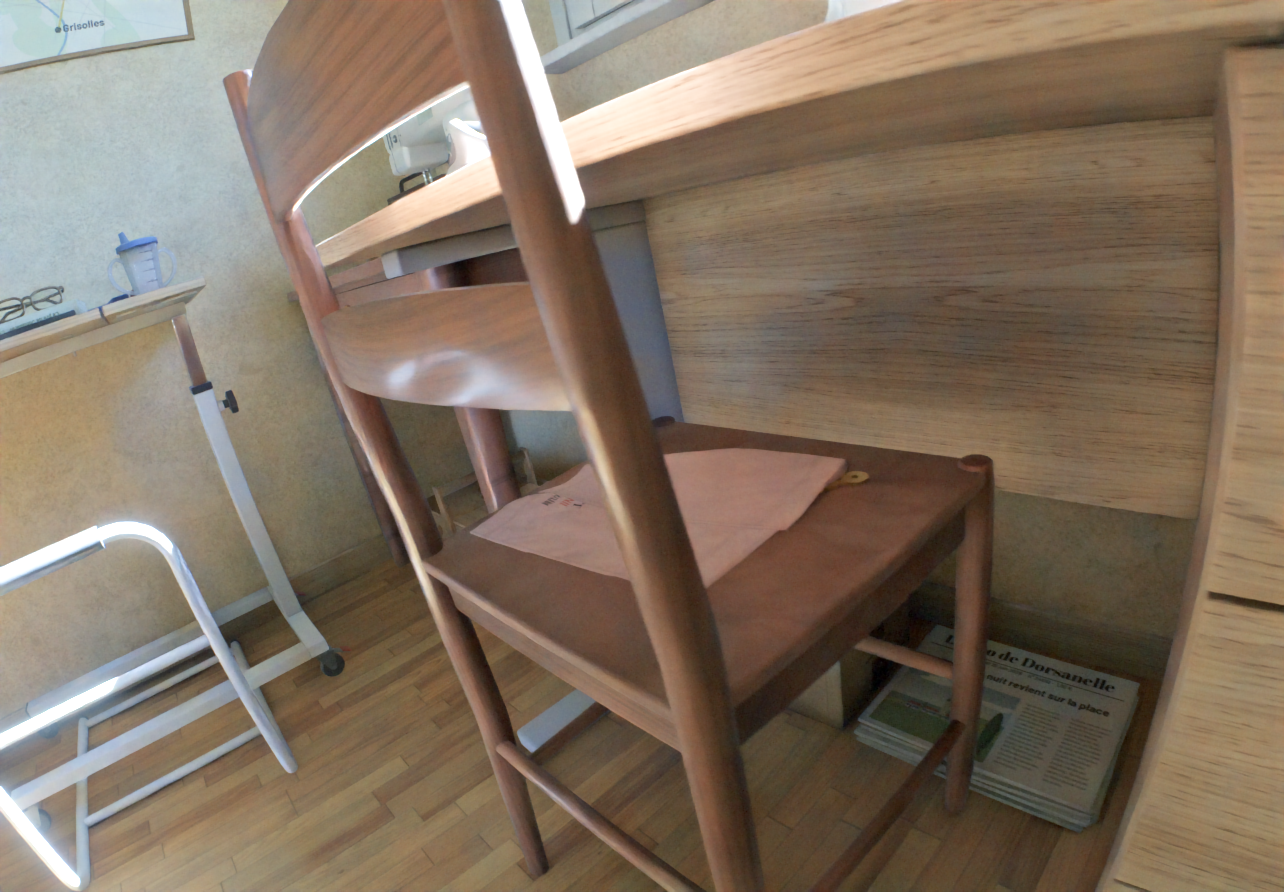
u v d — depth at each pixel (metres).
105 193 1.082
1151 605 0.723
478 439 0.928
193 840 0.774
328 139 0.277
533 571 0.500
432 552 0.559
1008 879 0.553
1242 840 0.179
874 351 0.723
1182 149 0.419
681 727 0.318
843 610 0.386
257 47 1.245
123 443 1.176
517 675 1.093
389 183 1.533
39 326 0.757
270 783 0.892
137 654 1.165
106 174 1.076
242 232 1.304
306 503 1.485
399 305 0.314
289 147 0.318
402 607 1.392
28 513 1.039
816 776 0.765
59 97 0.973
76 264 1.063
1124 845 0.243
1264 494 0.153
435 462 1.721
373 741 0.972
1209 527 0.205
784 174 0.718
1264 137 0.123
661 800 0.780
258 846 0.764
